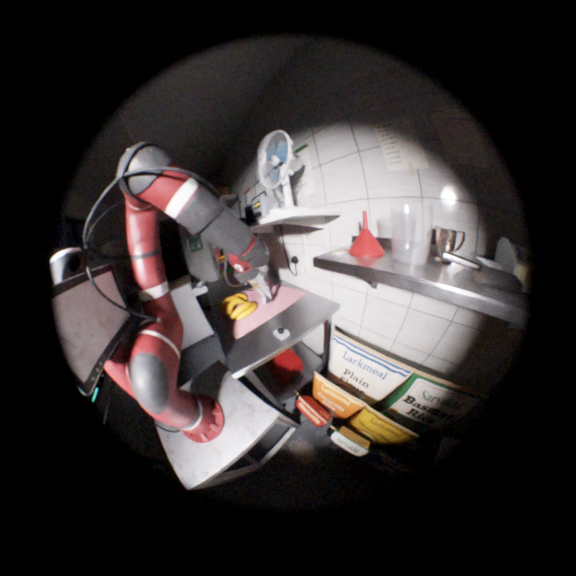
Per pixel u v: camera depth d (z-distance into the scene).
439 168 0.126
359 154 0.307
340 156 0.366
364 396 0.416
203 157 1.142
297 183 0.603
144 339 0.128
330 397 0.448
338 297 0.658
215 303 0.818
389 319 0.441
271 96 0.353
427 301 0.291
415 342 0.339
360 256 0.316
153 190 0.102
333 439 0.251
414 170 0.196
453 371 0.151
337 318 0.710
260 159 0.382
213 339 1.557
